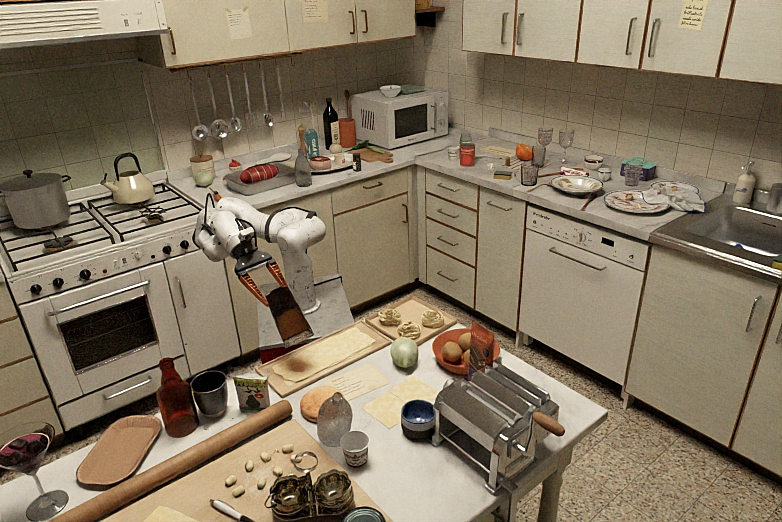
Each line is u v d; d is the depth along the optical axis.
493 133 3.423
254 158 3.184
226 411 1.430
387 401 1.439
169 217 2.569
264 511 1.138
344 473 1.144
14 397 2.256
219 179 2.939
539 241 2.656
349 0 2.878
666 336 2.291
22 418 2.303
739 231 2.394
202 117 2.949
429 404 1.348
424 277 3.450
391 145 3.271
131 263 2.355
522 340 3.027
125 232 2.341
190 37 2.464
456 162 3.026
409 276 3.461
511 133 3.317
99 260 2.271
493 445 1.152
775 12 1.899
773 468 2.117
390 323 1.731
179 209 2.652
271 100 3.156
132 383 2.538
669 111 2.604
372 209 3.092
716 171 2.526
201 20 2.469
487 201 2.836
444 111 3.441
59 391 2.339
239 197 2.695
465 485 1.203
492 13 2.782
